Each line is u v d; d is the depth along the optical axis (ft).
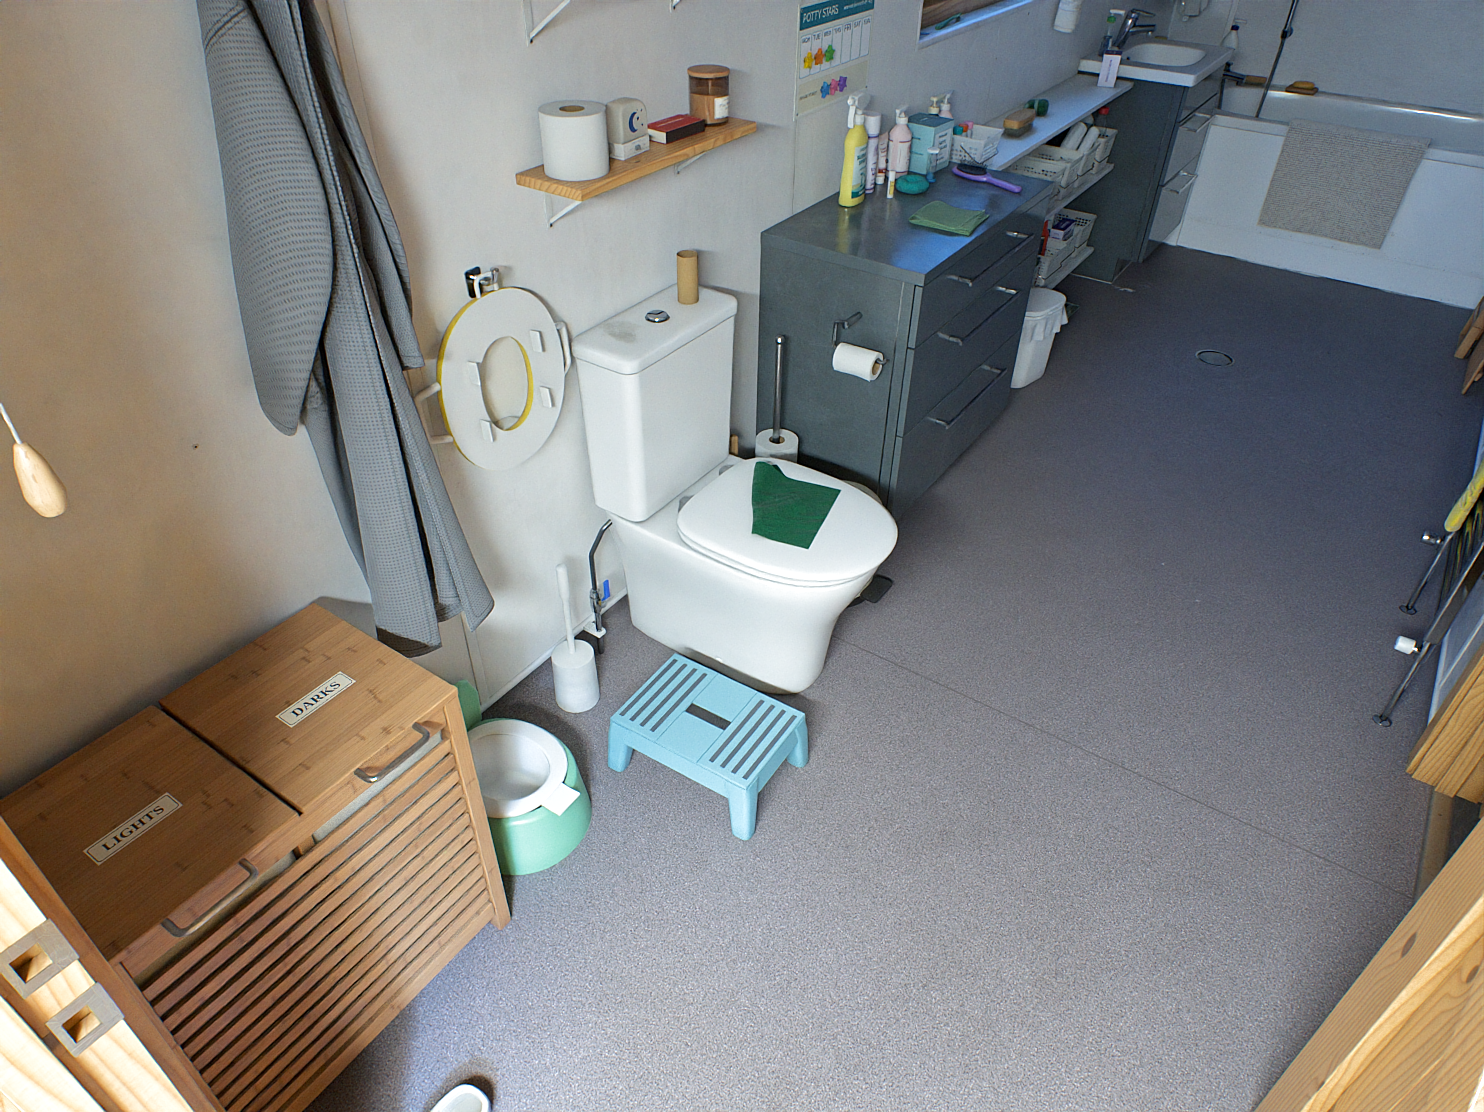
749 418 8.755
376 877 4.786
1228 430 10.638
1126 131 12.636
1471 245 12.788
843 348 7.627
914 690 7.529
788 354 8.258
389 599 5.160
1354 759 7.044
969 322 8.363
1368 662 7.827
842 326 7.541
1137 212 13.059
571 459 6.848
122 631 4.539
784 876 6.239
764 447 8.305
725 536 6.593
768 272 7.947
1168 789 6.814
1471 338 11.852
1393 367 11.838
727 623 7.166
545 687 7.494
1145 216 13.028
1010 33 10.431
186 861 3.943
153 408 4.282
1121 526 9.225
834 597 6.518
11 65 3.429
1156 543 9.025
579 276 6.235
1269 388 11.408
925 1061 5.346
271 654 4.874
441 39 4.797
